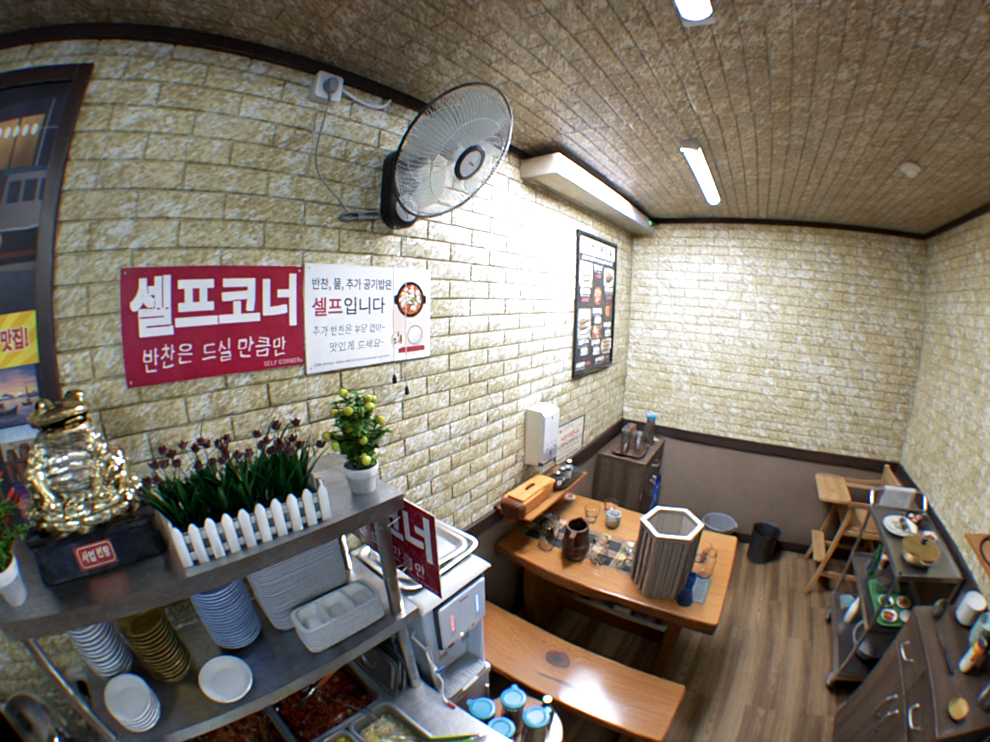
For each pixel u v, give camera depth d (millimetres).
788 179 1442
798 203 1760
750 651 1478
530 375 1849
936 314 1432
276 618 597
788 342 2304
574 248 2095
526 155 1586
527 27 695
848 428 2053
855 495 2009
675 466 2899
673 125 1164
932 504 1164
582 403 2406
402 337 1179
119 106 376
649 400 2988
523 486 1721
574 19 652
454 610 910
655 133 1259
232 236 703
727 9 509
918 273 1619
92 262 423
